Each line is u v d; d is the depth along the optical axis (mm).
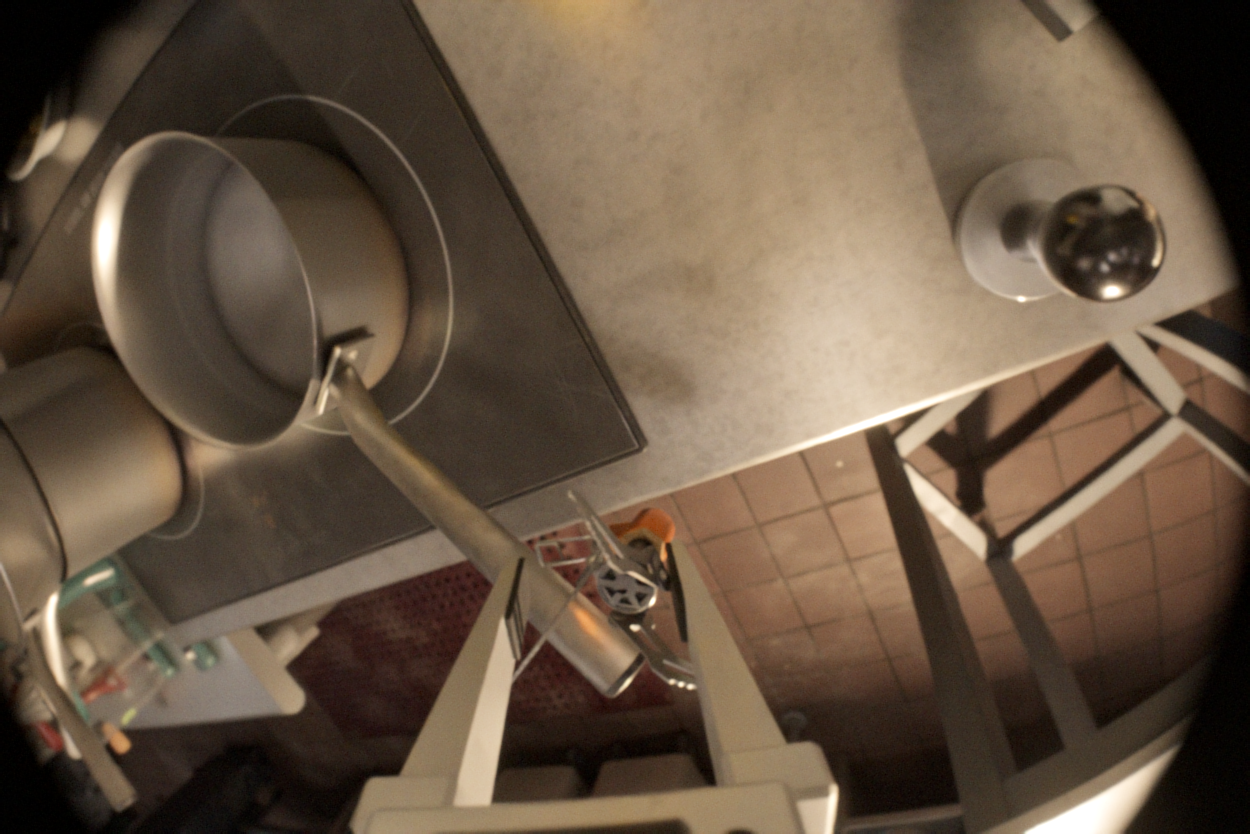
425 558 403
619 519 1430
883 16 210
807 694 1475
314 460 393
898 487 831
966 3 198
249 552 459
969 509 1107
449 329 320
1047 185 207
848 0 211
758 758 95
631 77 247
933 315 250
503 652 149
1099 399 1002
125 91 326
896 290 250
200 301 347
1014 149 214
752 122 241
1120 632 1157
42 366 374
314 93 287
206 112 310
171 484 435
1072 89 198
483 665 133
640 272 281
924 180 230
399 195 297
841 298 259
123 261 292
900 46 212
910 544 707
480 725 120
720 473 312
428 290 314
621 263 282
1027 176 208
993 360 249
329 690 2133
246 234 328
